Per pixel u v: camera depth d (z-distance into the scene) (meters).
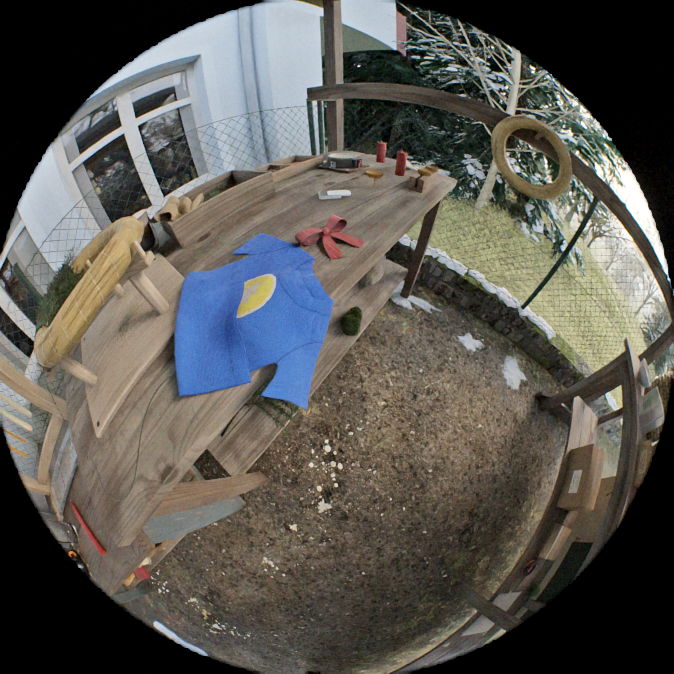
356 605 0.434
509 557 0.426
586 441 0.474
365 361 1.132
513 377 1.025
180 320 0.249
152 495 0.150
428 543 0.621
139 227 0.194
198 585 0.409
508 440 0.843
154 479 0.162
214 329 0.266
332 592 0.495
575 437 0.515
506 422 0.899
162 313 0.276
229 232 0.405
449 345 1.167
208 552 0.570
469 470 0.798
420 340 1.189
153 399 0.218
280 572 0.559
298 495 0.793
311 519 0.731
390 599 0.442
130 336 0.257
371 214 0.419
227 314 0.272
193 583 0.408
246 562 0.573
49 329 0.080
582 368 0.789
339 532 0.695
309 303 0.280
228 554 0.586
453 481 0.782
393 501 0.764
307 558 0.615
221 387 0.227
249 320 0.250
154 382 0.230
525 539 0.462
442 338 1.192
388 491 0.792
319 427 0.963
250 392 0.250
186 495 0.306
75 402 0.194
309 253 0.346
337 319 1.029
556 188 0.262
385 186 0.524
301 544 0.658
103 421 0.179
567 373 0.882
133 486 0.149
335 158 0.575
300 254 0.342
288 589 0.498
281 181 0.566
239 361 0.240
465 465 0.815
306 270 0.319
